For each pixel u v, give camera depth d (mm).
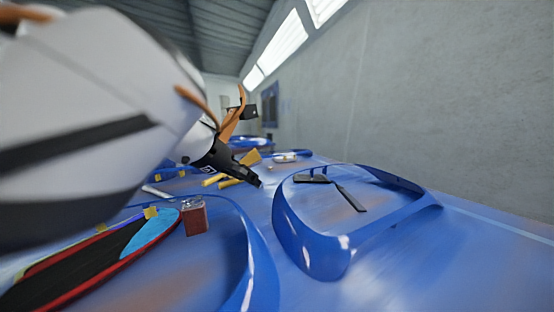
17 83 64
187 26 2075
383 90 1082
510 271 187
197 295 159
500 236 242
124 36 84
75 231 83
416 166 957
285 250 209
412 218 282
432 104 861
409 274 181
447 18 784
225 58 3040
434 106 855
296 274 178
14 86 64
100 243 211
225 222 269
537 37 583
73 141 72
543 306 151
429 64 857
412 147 964
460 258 203
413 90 931
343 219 276
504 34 646
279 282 169
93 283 164
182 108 112
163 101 99
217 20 1946
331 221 271
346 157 1446
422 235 241
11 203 63
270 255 194
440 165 860
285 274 178
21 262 202
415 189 378
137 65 86
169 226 243
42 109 67
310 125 1926
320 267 176
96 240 216
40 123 66
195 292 162
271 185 424
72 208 78
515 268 190
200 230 237
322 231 246
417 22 888
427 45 858
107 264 181
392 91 1032
